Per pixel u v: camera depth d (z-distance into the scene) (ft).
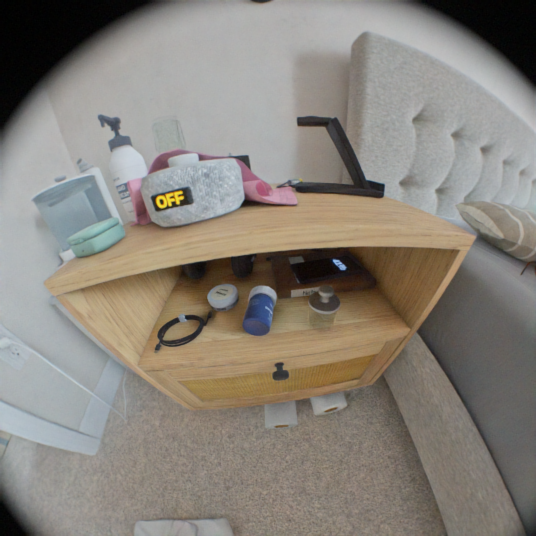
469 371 0.813
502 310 0.624
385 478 1.132
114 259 0.366
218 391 1.081
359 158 1.375
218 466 1.271
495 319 0.665
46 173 0.792
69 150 0.940
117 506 0.869
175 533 0.771
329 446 1.391
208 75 0.911
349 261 1.193
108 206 1.150
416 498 0.960
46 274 0.983
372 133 1.194
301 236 0.423
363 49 0.667
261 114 1.267
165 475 1.159
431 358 1.064
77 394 1.193
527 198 1.543
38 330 0.892
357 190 0.791
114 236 0.450
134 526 0.788
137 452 1.264
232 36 0.679
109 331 0.596
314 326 0.904
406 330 0.857
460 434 0.692
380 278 1.091
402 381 1.222
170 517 0.910
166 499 1.012
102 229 0.400
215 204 0.462
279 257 1.310
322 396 1.461
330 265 1.152
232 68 0.903
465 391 0.836
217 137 1.363
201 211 0.451
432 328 1.160
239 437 1.468
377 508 0.969
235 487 1.152
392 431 1.419
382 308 0.984
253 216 0.492
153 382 0.874
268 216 0.482
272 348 0.816
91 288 0.513
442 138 1.173
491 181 1.436
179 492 1.073
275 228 0.402
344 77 1.027
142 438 1.371
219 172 0.415
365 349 0.918
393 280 0.961
